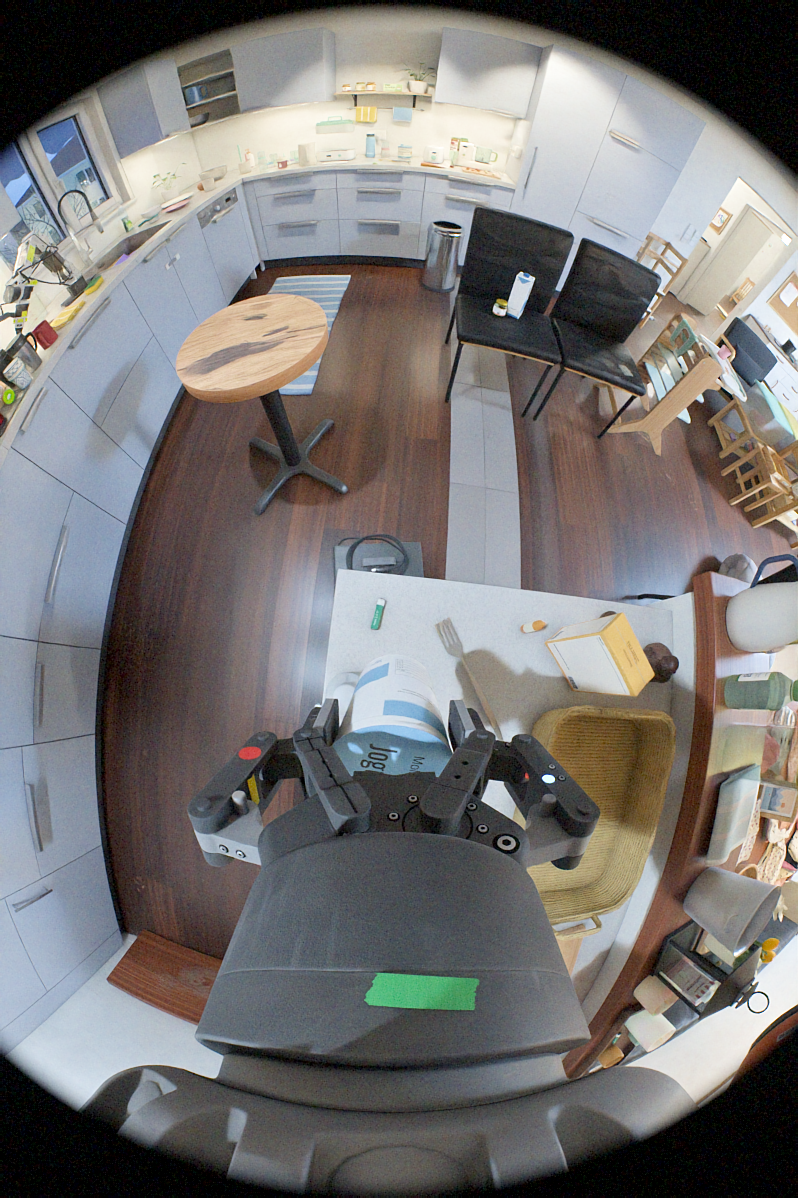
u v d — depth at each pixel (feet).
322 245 5.509
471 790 0.327
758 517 5.348
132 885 3.562
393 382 5.335
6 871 1.417
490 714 1.466
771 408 3.517
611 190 2.565
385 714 0.531
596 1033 0.727
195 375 2.413
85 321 2.223
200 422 5.107
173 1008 1.980
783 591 0.863
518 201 3.728
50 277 2.003
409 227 4.946
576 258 2.915
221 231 3.850
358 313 5.735
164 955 2.965
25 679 2.495
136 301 2.934
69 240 1.894
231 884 3.751
